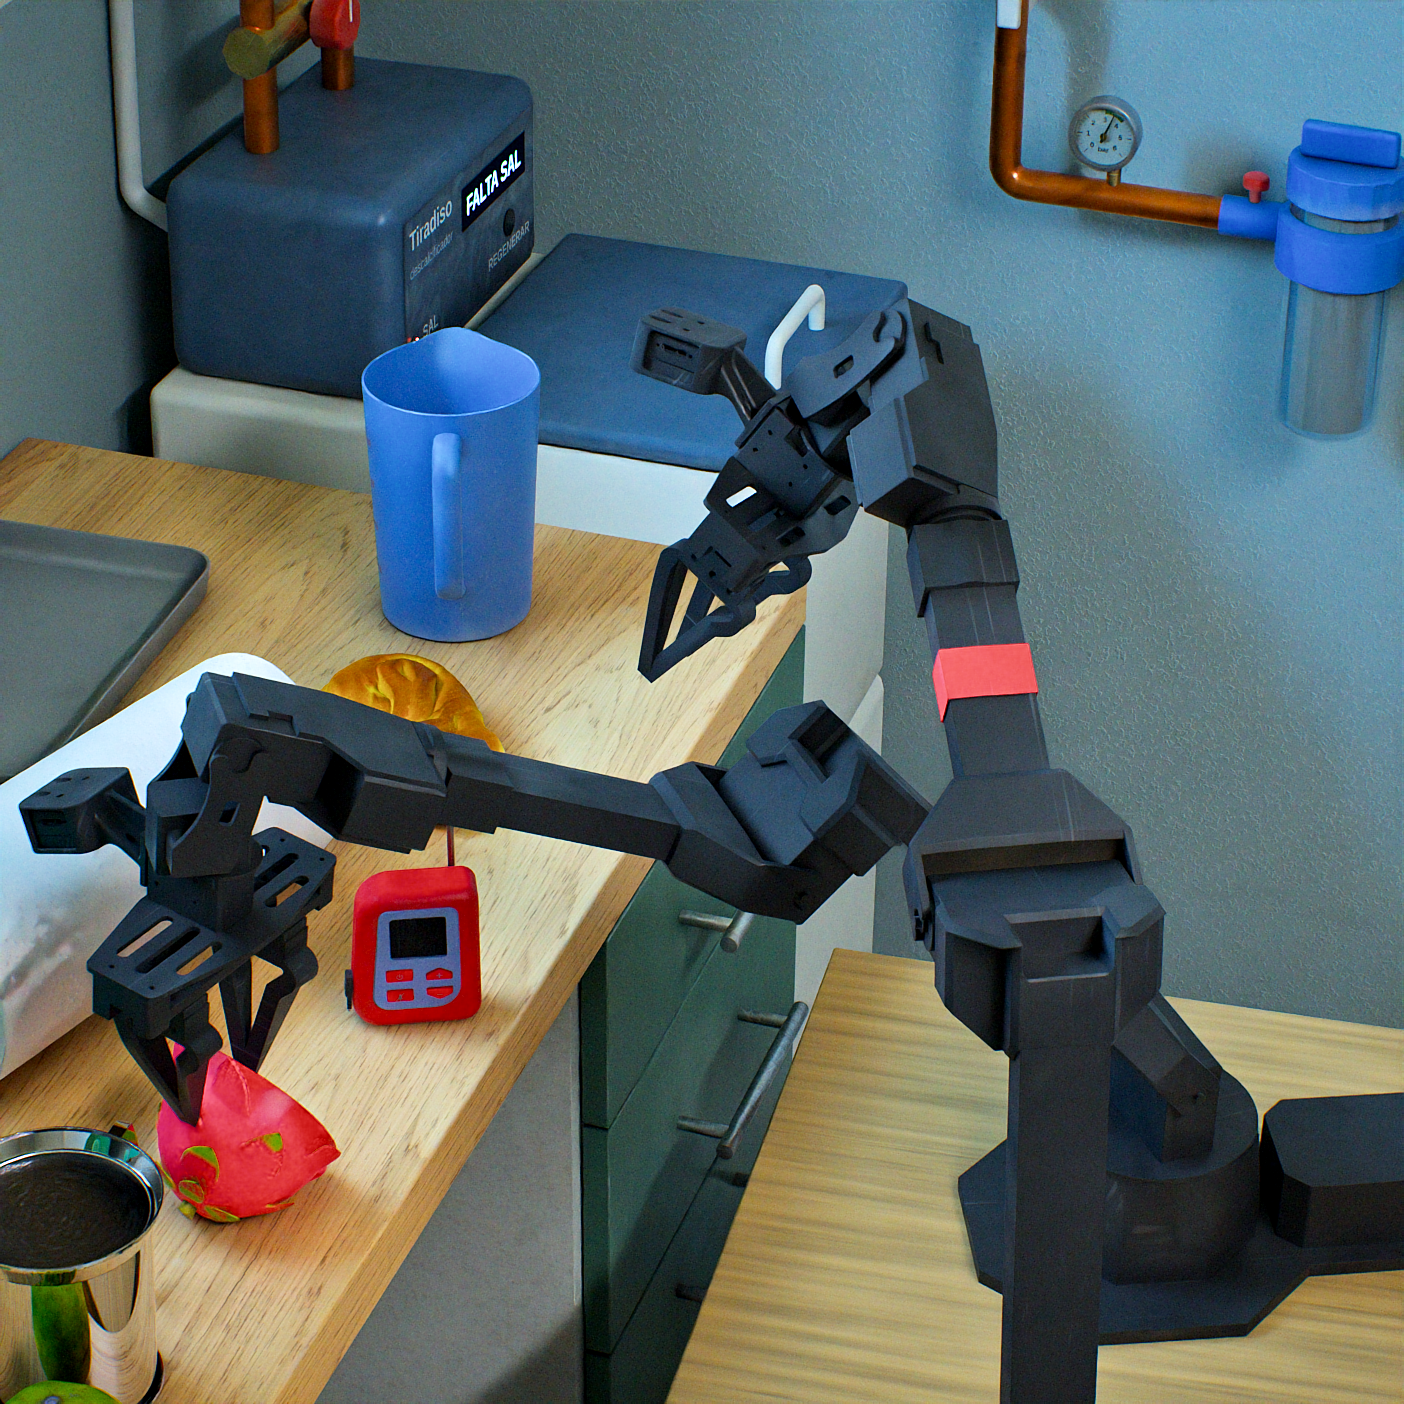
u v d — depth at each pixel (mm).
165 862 1595
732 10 2816
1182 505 2900
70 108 2454
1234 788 3014
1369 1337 1884
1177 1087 1855
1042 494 2938
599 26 2861
